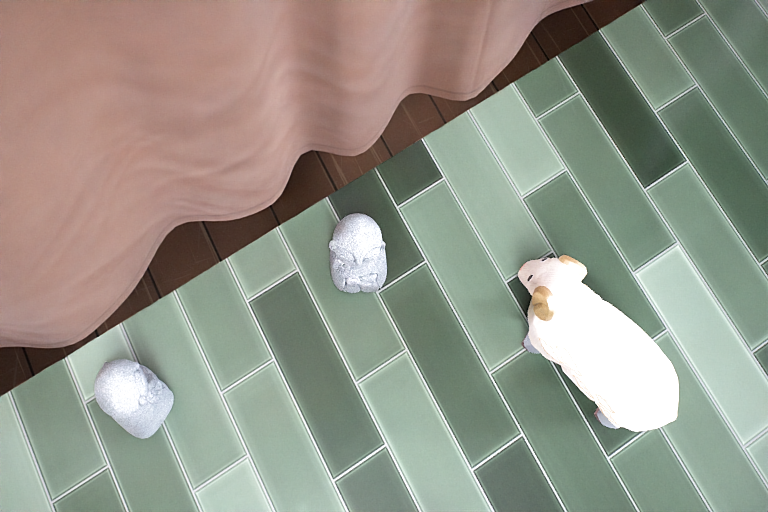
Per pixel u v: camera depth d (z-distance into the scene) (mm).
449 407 475
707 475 466
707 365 485
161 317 488
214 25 331
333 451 466
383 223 509
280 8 377
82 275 429
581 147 528
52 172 353
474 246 506
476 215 512
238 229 1286
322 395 476
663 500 461
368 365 482
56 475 459
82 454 463
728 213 515
